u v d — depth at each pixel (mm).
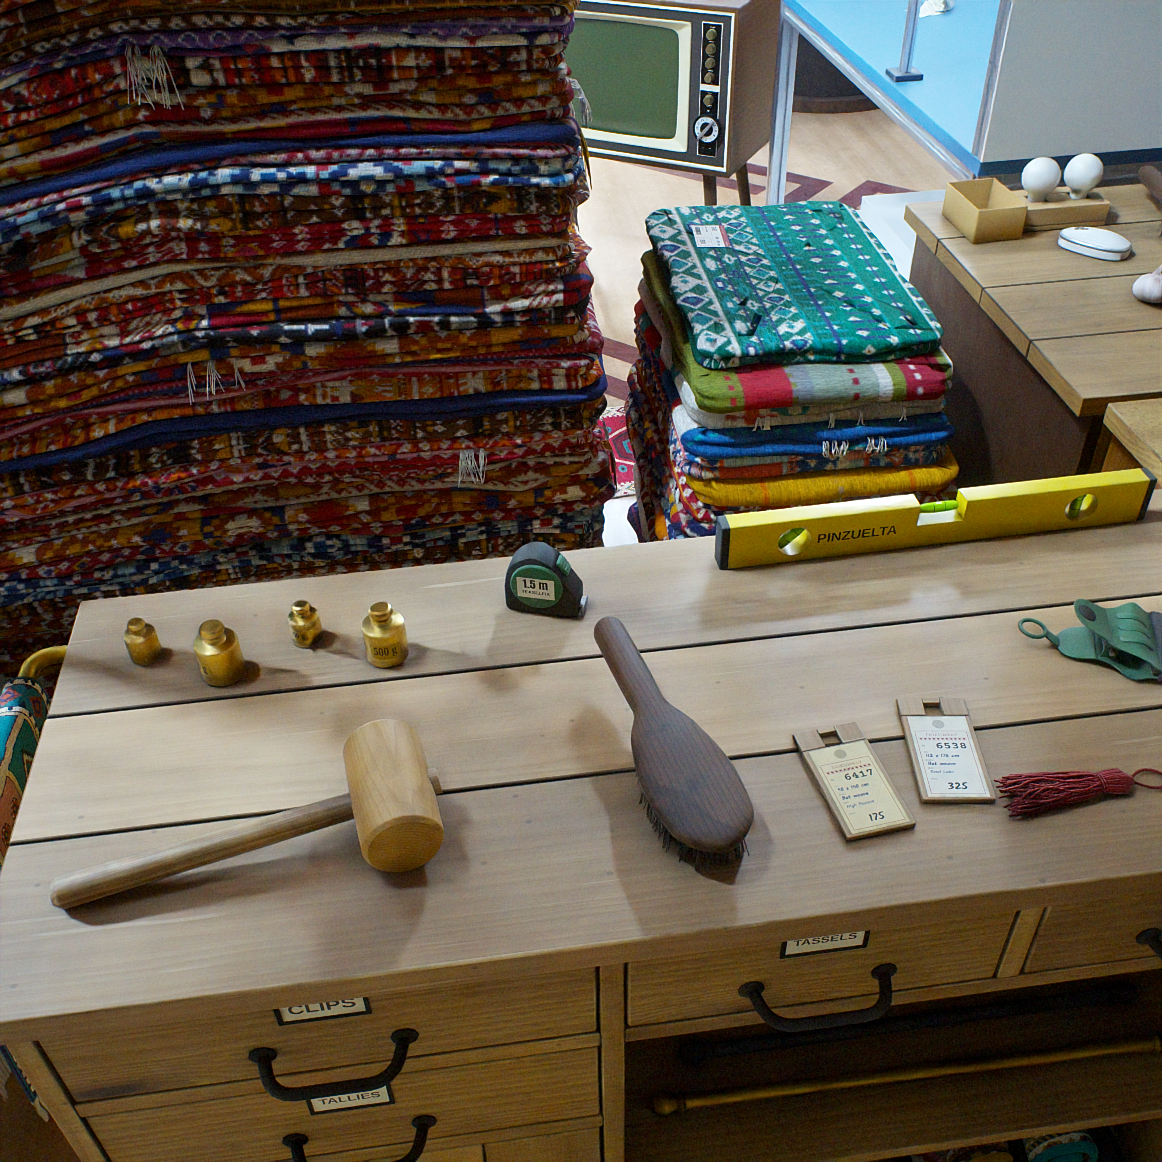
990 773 962
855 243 1949
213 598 1164
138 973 843
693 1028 971
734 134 3176
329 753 1001
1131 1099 1211
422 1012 905
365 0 1384
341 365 1638
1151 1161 1412
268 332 1580
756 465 1752
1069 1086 1224
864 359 1716
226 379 1640
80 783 983
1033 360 1635
